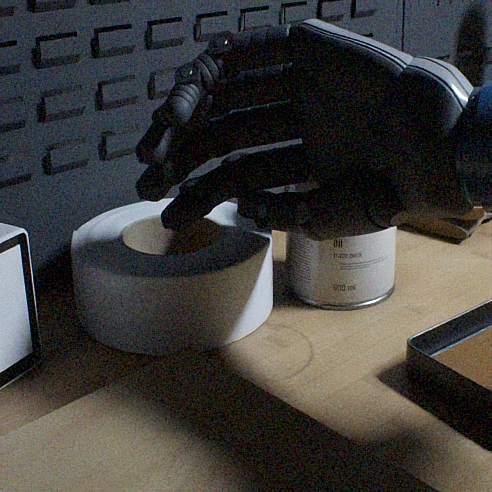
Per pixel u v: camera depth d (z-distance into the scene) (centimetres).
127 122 65.3
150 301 52.8
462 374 46.7
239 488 39.0
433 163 40.9
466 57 95.8
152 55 65.4
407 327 57.0
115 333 54.5
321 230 50.6
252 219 61.5
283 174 54.1
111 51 62.2
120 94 63.5
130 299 53.0
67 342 56.1
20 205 60.3
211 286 53.2
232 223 60.9
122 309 53.5
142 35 64.3
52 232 62.8
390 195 45.7
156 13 64.7
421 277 64.6
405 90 41.5
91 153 63.6
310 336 56.2
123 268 53.7
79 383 51.1
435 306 59.9
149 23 73.7
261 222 55.7
